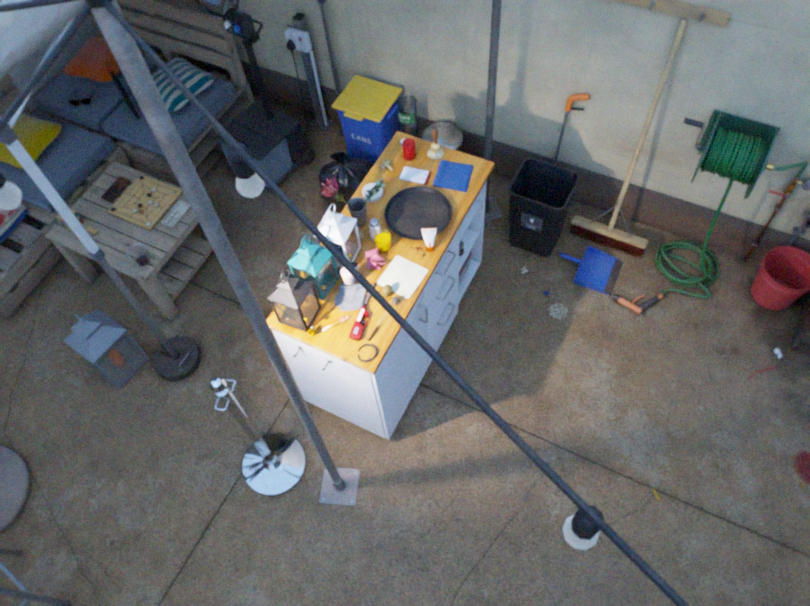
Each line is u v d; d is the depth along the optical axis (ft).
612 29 10.163
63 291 13.204
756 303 12.015
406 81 13.102
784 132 10.165
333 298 9.264
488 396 11.455
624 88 10.892
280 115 13.863
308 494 10.800
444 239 9.650
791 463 10.520
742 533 10.039
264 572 10.228
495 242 13.094
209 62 14.292
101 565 10.445
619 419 11.085
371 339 8.893
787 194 10.758
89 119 14.015
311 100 14.899
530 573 9.961
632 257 12.699
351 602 9.925
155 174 14.306
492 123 11.469
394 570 10.115
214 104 14.021
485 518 10.417
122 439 11.508
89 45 14.623
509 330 12.079
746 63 9.592
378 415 10.134
